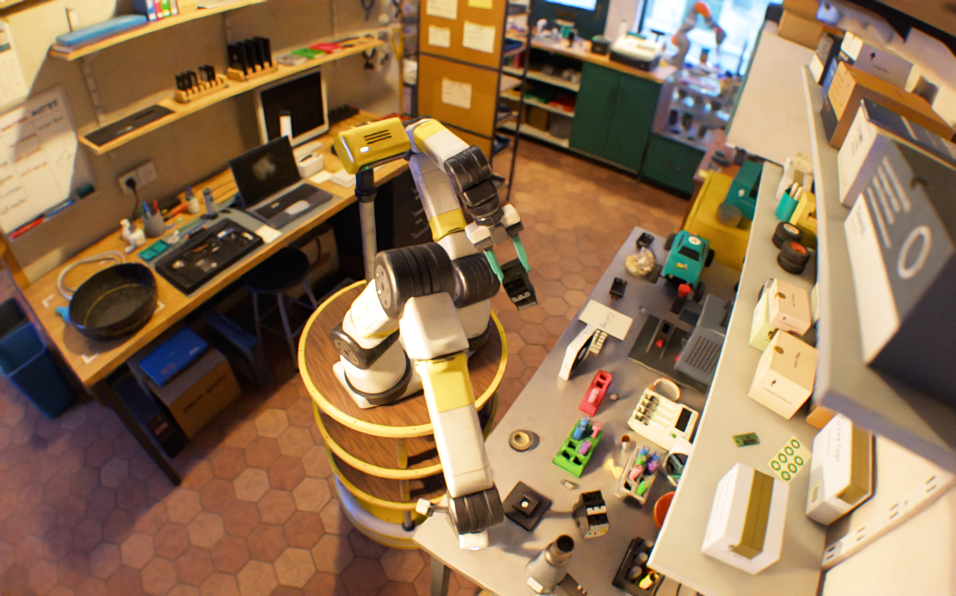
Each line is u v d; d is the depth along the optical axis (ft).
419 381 3.879
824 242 1.392
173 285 5.124
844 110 1.962
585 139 13.105
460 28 8.530
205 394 6.464
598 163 13.581
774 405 2.259
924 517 1.213
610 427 3.905
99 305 4.787
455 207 3.938
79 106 4.659
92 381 4.149
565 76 12.854
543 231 10.953
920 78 2.550
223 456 6.413
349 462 4.275
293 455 6.562
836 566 1.612
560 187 12.504
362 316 2.919
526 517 3.282
